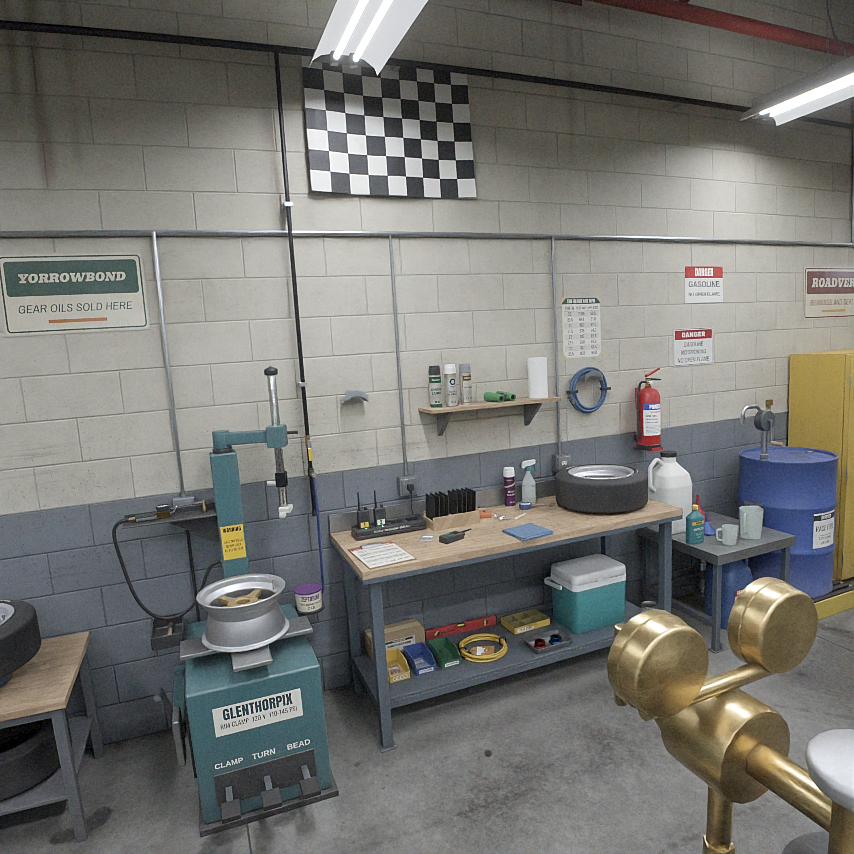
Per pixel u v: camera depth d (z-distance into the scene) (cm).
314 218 301.3
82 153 260.7
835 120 431.2
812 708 284.9
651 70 366.4
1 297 255.1
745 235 408.9
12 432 262.3
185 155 276.3
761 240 411.7
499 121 332.6
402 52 308.4
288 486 310.9
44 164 255.8
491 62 327.1
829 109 427.8
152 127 269.8
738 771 37.0
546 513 331.7
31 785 227.7
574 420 372.1
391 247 315.1
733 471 427.8
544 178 346.7
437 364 334.4
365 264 313.4
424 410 323.6
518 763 262.9
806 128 420.8
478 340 342.1
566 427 370.4
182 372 286.2
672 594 418.5
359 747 280.4
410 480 328.9
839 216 442.6
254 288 294.3
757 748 37.1
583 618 331.8
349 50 271.4
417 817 235.1
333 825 233.2
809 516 368.0
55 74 253.3
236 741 232.8
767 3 396.0
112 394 275.9
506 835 223.3
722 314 408.3
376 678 274.3
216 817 232.9
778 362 433.5
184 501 287.6
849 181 443.1
